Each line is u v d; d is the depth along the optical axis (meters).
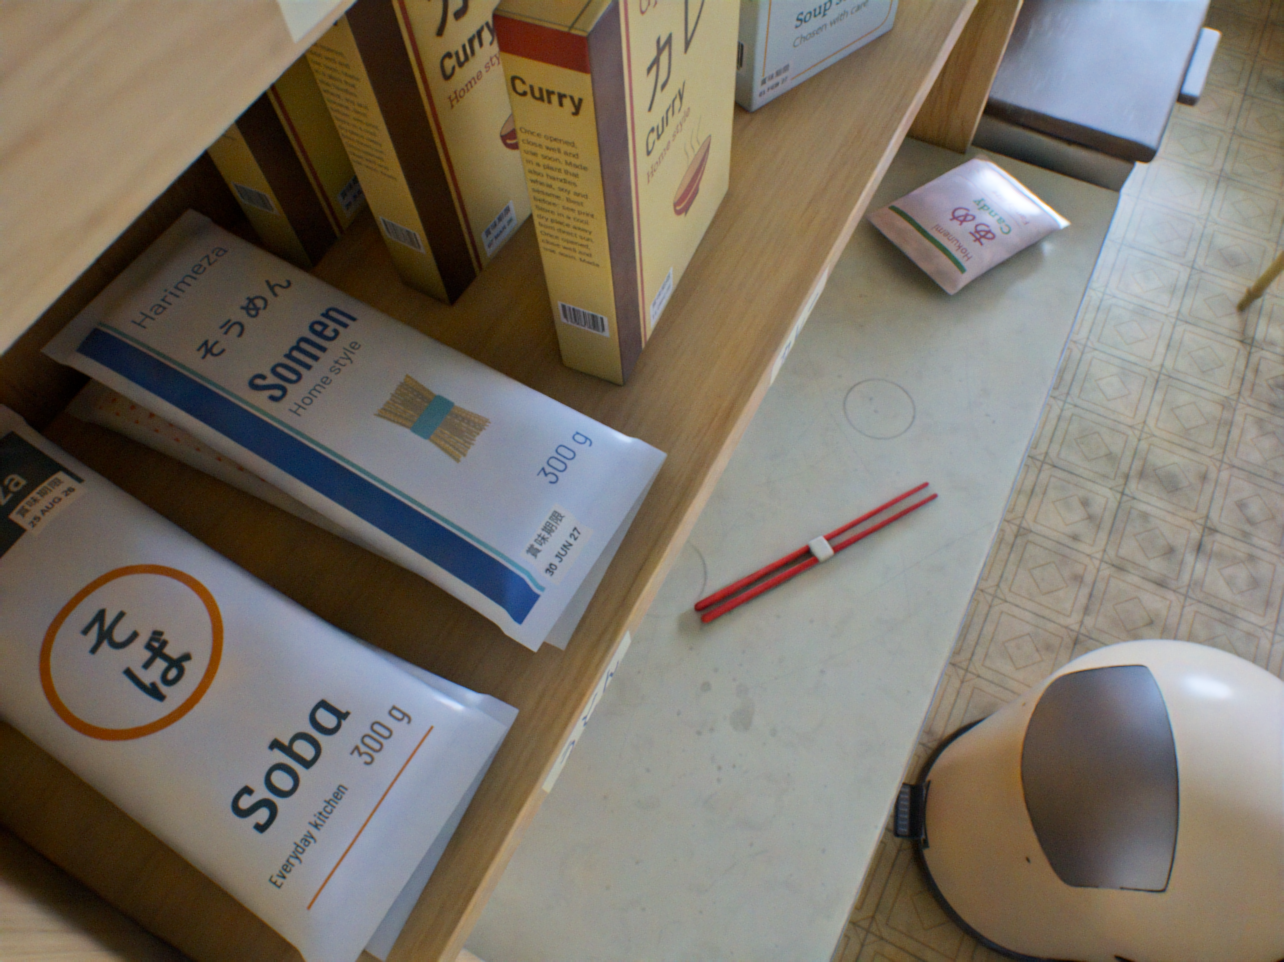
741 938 0.599
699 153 0.352
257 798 0.261
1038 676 1.509
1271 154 2.037
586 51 0.227
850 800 0.637
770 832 0.629
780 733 0.661
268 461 0.314
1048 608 1.563
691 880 0.617
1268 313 1.832
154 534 0.301
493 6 0.322
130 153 0.067
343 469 0.308
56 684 0.274
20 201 0.060
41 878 0.273
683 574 0.722
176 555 0.296
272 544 0.343
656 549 0.335
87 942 0.245
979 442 0.766
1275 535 1.607
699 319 0.383
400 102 0.303
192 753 0.265
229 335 0.334
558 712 0.309
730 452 0.367
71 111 0.061
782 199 0.413
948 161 0.919
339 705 0.273
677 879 0.618
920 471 0.756
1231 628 1.532
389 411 0.317
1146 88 0.910
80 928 0.252
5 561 0.294
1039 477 1.681
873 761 0.649
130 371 0.331
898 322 0.827
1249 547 1.599
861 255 0.866
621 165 0.277
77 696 0.272
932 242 0.833
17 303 0.063
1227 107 2.112
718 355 0.374
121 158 0.066
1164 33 0.948
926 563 0.717
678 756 0.656
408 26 0.289
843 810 0.634
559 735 0.305
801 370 0.807
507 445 0.313
